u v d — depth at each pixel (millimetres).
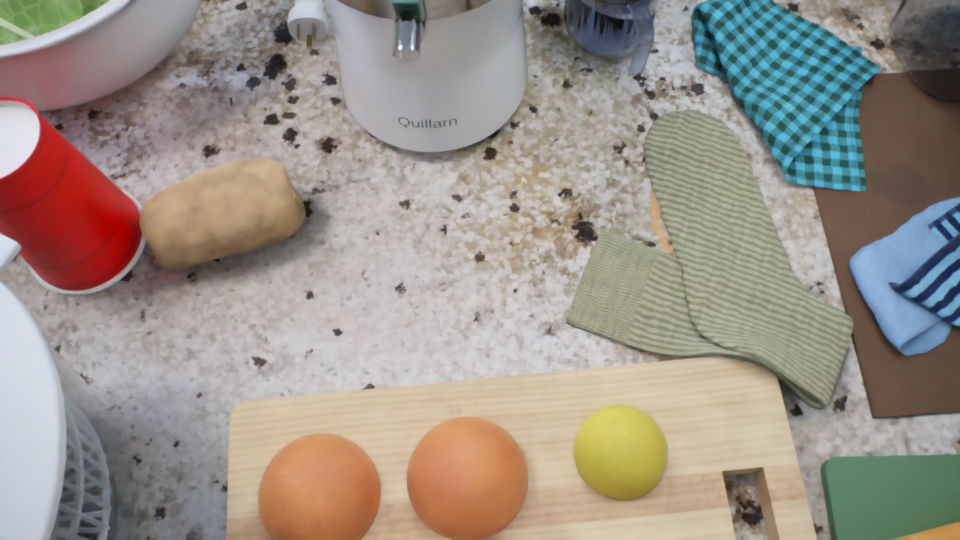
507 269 569
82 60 539
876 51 643
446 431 477
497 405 508
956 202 578
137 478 512
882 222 575
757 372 514
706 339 534
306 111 628
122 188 602
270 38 659
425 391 512
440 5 452
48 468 358
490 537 475
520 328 550
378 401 510
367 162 607
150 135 621
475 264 571
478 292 562
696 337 537
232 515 483
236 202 536
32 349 381
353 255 575
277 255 576
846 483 494
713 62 635
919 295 535
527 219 585
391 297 561
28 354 379
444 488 458
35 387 372
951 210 572
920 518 485
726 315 542
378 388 514
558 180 598
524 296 560
